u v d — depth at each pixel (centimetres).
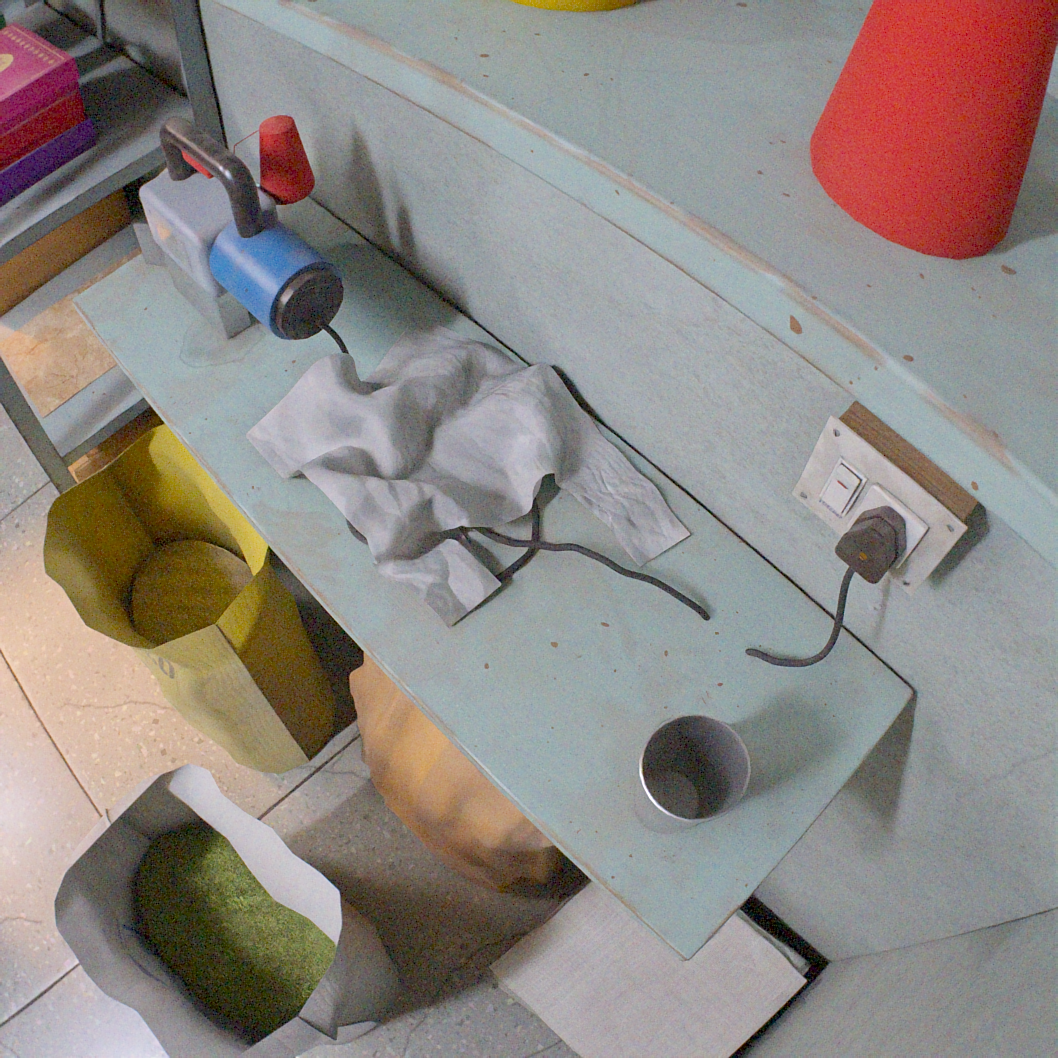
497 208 74.4
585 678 69.9
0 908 135.5
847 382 23.6
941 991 79.5
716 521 77.6
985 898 80.0
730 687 69.7
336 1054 128.3
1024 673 58.0
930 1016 76.2
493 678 69.7
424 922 142.1
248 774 154.5
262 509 77.0
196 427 81.4
